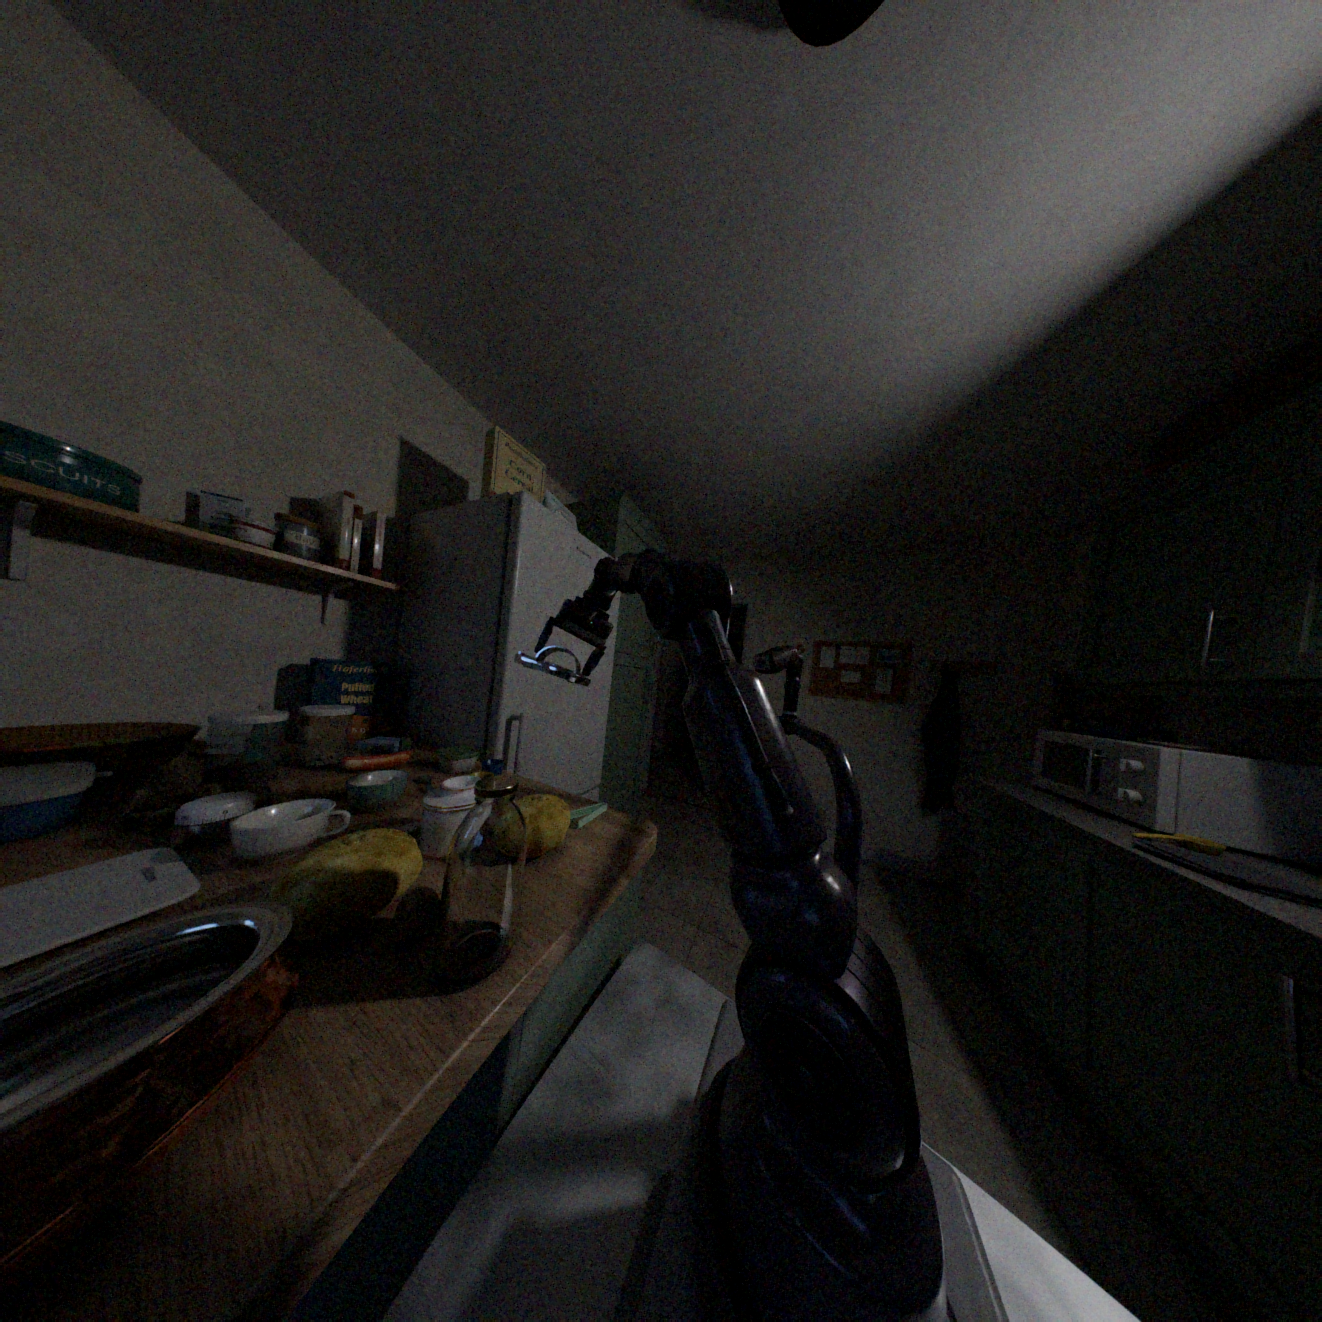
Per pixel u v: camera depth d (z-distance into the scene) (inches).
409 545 45.82
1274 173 28.37
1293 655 32.88
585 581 46.80
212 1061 7.71
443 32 24.55
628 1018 17.04
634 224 30.98
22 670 26.57
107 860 15.91
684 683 186.12
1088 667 50.71
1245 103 25.69
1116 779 41.49
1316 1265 25.02
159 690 30.91
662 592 9.77
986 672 77.33
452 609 40.37
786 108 25.15
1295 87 25.43
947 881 78.80
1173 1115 30.66
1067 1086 41.70
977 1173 33.58
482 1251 10.80
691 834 90.51
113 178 29.03
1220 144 26.98
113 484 25.57
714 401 47.51
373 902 13.14
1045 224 29.83
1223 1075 27.80
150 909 13.38
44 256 26.92
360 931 13.33
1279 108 26.01
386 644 45.46
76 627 27.85
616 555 59.12
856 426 49.62
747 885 7.42
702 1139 8.06
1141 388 42.77
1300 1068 23.32
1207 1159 28.97
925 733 80.17
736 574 106.84
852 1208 5.78
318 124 29.13
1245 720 44.90
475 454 54.71
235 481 33.46
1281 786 34.67
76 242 27.78
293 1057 9.51
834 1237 5.65
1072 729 65.36
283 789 25.06
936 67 23.80
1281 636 33.65
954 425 48.40
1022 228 30.00
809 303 35.27
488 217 31.97
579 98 25.68
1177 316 36.01
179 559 31.16
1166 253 31.75
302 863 13.06
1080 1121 39.22
